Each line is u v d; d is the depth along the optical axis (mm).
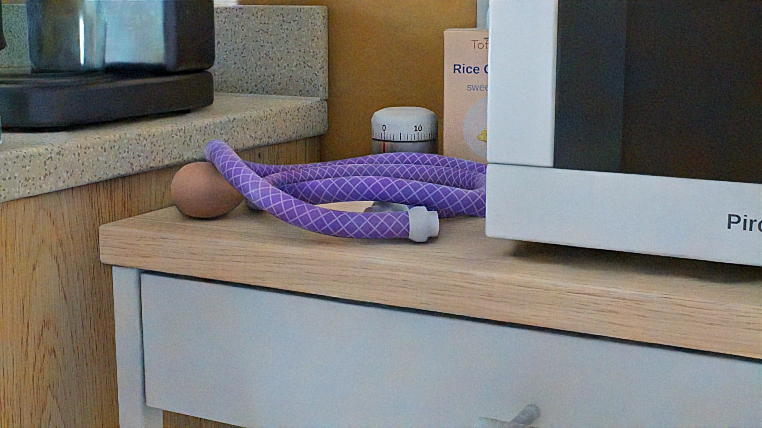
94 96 951
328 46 1217
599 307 657
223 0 1272
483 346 705
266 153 1149
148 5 1040
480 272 692
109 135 926
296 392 780
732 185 643
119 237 824
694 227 657
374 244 766
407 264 714
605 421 675
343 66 1213
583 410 680
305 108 1184
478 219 850
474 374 711
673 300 636
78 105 939
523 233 709
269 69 1233
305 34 1204
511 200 709
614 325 654
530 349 690
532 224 705
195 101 1073
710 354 641
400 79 1183
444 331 716
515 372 697
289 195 777
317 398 772
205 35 1078
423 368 728
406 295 717
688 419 650
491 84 702
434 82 1165
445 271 701
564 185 690
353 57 1205
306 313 765
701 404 645
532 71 688
